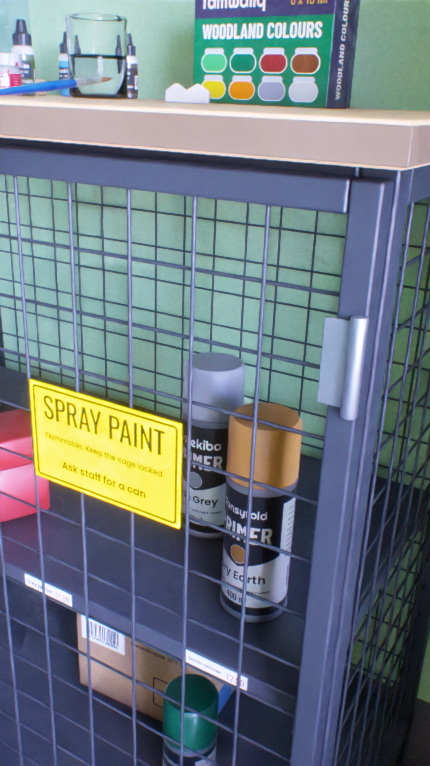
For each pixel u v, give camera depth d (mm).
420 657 981
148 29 941
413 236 846
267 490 603
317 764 554
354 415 424
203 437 732
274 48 711
